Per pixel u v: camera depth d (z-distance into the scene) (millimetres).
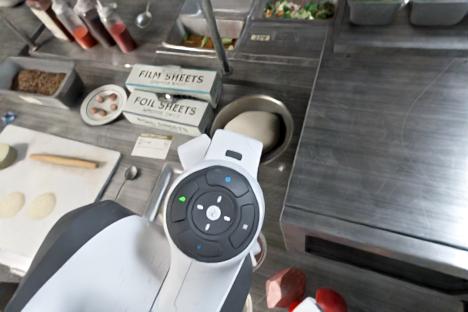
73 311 243
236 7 1366
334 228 493
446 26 990
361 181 519
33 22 1545
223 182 223
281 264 776
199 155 422
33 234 943
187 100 987
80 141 1094
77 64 1287
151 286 242
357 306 706
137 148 1030
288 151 916
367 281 724
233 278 253
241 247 215
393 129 551
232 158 364
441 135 529
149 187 954
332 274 744
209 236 213
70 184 1001
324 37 1088
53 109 1192
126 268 244
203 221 215
